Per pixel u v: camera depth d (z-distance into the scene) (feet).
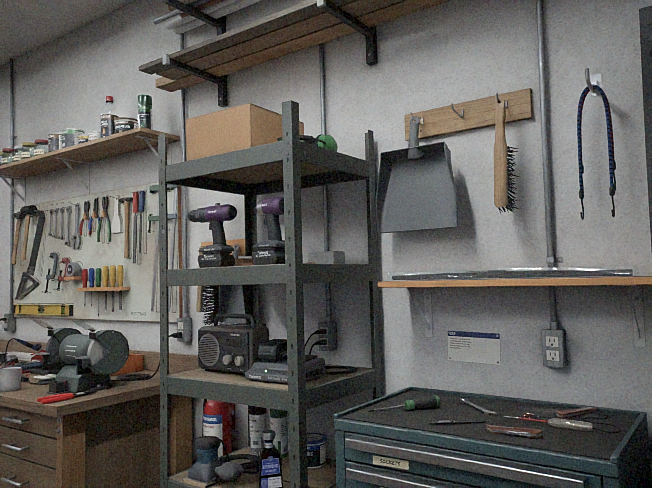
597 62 5.290
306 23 6.461
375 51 6.659
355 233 6.792
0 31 10.587
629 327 5.065
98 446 7.148
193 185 6.811
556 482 3.796
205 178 6.973
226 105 8.127
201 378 6.053
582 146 5.338
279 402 5.314
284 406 5.277
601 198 5.228
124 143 8.859
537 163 5.571
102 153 9.504
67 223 10.334
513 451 4.067
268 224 5.791
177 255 8.601
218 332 6.346
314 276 5.494
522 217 5.639
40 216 10.762
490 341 5.784
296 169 5.347
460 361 5.969
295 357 5.211
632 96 5.112
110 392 7.159
